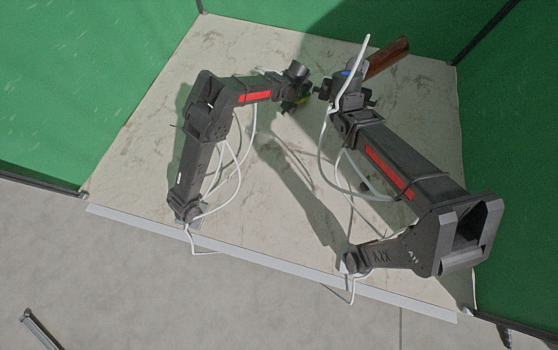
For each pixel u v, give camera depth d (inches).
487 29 31.44
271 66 36.51
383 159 12.86
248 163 29.16
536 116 21.92
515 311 19.42
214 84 15.62
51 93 21.47
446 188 10.19
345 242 25.37
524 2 27.11
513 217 21.71
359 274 23.57
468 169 28.77
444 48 36.17
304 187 27.98
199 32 39.51
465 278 24.13
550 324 16.92
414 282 23.85
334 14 35.85
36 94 20.32
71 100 23.49
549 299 17.37
